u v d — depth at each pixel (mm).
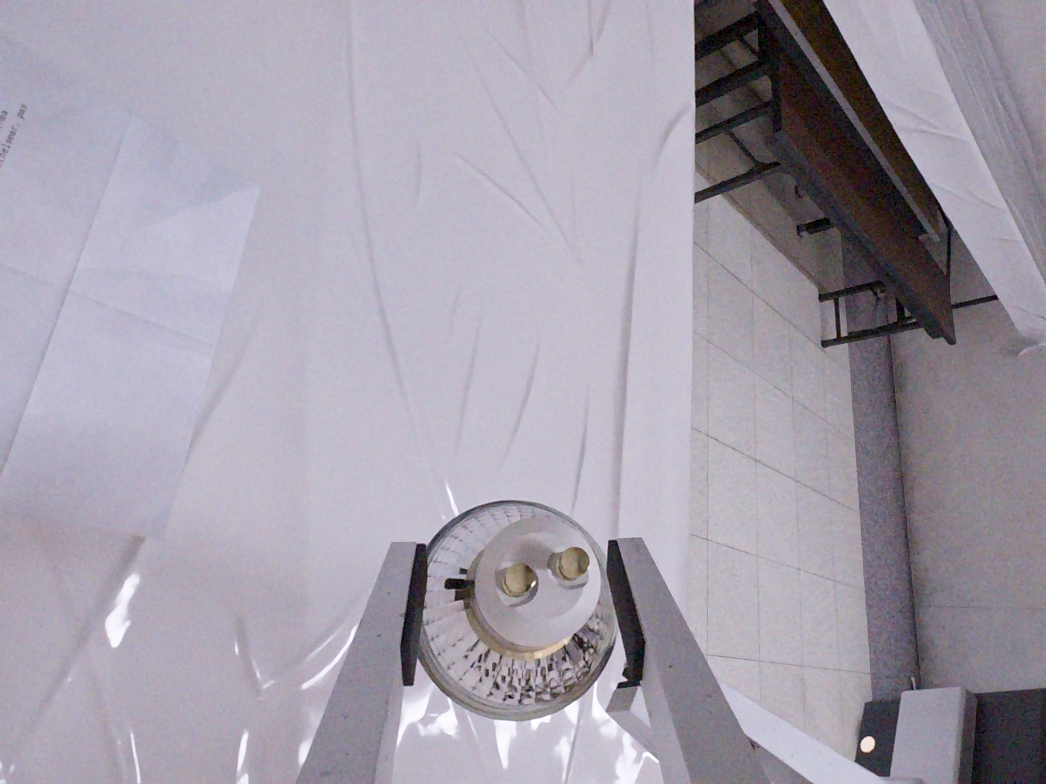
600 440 507
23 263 269
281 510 328
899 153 2635
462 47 475
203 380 311
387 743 112
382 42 423
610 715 158
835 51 2243
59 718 254
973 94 2121
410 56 438
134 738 270
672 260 614
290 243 355
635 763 463
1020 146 2805
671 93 673
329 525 344
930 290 2628
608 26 619
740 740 106
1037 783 166
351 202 386
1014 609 3019
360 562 353
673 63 686
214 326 319
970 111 2026
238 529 312
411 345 400
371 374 377
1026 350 2933
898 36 1607
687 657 123
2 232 266
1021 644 2968
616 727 462
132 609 277
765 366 2536
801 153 1850
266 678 310
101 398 281
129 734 269
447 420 410
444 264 430
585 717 449
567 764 433
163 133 317
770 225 2788
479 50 487
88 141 293
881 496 3199
